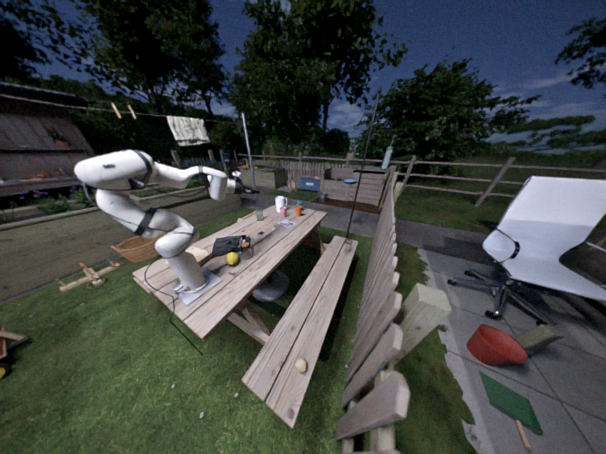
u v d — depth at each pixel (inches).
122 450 29.08
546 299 60.02
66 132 107.68
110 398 34.99
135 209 21.36
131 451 29.00
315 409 33.94
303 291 42.11
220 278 32.06
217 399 35.12
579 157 764.22
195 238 26.99
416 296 17.96
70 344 44.50
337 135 689.66
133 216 20.96
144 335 46.79
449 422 32.56
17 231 55.91
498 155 824.66
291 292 61.49
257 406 34.24
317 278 46.40
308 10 467.06
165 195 91.65
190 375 38.76
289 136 250.50
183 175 24.17
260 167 219.38
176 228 26.35
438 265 77.04
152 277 32.09
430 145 219.14
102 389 36.35
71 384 37.05
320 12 432.12
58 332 47.33
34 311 53.22
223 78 549.41
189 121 74.97
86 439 30.13
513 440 30.64
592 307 57.15
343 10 397.97
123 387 36.65
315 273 48.25
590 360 42.57
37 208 65.43
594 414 33.80
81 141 113.74
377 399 14.70
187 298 27.21
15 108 91.55
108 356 42.07
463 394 36.34
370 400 16.46
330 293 41.63
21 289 59.61
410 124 203.81
